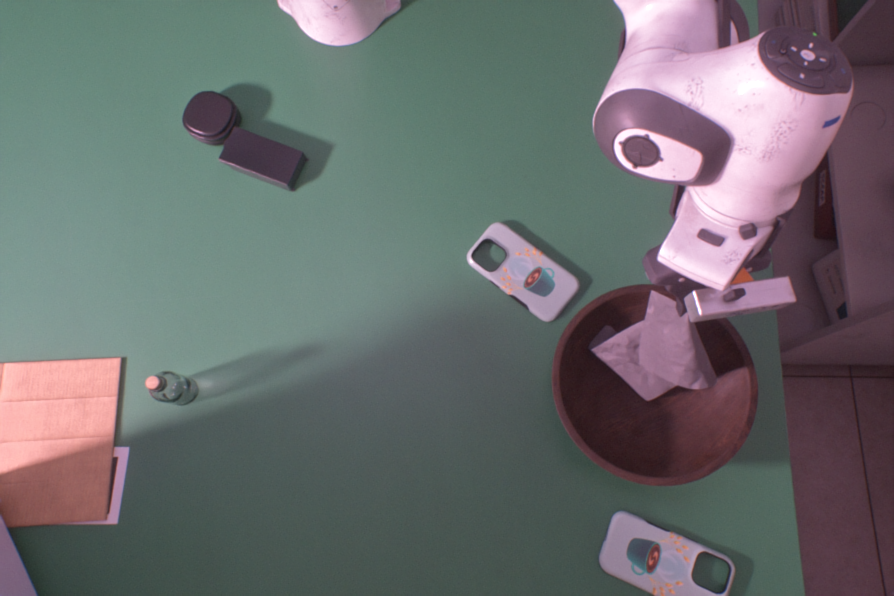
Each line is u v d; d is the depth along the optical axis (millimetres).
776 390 980
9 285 1041
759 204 604
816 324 1821
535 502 952
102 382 1000
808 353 1732
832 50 541
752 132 552
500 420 979
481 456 968
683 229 633
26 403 996
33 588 925
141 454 980
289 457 974
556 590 926
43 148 1091
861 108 1544
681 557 922
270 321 1020
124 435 987
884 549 1787
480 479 961
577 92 1093
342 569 939
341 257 1040
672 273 704
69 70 1120
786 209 616
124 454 981
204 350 1012
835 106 531
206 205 1064
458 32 1123
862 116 1540
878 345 1622
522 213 1050
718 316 676
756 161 567
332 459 972
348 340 1010
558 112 1087
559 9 1127
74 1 1148
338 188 1066
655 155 586
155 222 1059
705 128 560
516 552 938
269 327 1018
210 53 1123
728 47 560
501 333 1007
